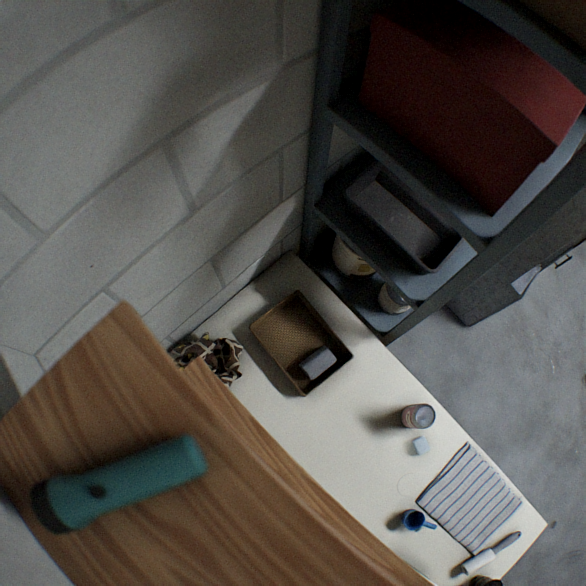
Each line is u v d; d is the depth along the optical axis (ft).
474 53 1.305
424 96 1.577
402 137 1.921
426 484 3.176
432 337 6.602
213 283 3.123
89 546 0.802
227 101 1.591
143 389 0.952
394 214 3.018
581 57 0.723
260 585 0.795
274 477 0.898
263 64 1.533
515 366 6.436
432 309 2.630
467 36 1.349
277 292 3.716
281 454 1.880
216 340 3.414
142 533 0.830
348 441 3.311
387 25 1.374
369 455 3.271
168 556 0.813
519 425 6.092
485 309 5.753
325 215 3.014
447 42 1.315
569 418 6.086
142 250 2.016
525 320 6.707
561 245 3.579
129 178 1.519
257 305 3.676
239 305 3.673
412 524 3.036
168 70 1.202
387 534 3.028
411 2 1.420
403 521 2.967
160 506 0.858
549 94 1.263
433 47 1.297
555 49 0.755
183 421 0.931
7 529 0.709
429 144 1.799
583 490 5.563
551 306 6.800
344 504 3.130
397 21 1.346
